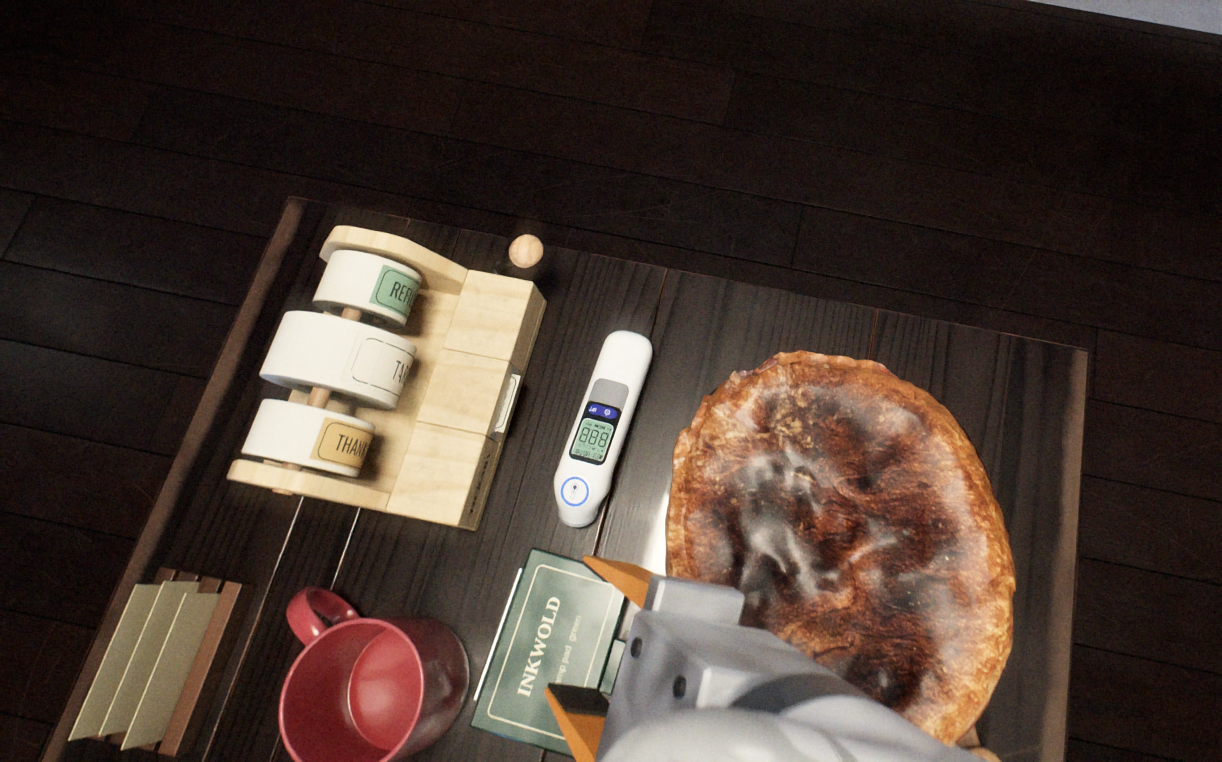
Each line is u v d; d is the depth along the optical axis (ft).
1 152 5.815
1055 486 2.317
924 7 6.466
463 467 2.126
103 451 5.130
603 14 6.359
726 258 5.689
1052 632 2.186
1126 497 5.209
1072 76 6.283
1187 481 5.255
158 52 6.132
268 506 2.239
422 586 2.180
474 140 5.950
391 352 2.096
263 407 2.019
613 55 6.233
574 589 2.135
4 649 4.737
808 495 1.938
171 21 6.229
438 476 2.117
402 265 2.182
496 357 2.230
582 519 2.178
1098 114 6.173
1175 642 4.926
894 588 1.872
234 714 2.066
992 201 5.898
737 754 0.628
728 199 5.845
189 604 1.996
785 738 0.656
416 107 6.031
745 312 2.467
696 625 1.102
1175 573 5.060
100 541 4.950
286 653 2.117
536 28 6.297
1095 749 4.718
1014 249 5.774
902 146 6.032
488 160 5.898
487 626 2.152
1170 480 5.254
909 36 6.368
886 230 5.796
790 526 1.935
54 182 5.747
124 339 5.377
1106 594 5.007
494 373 2.213
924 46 6.340
